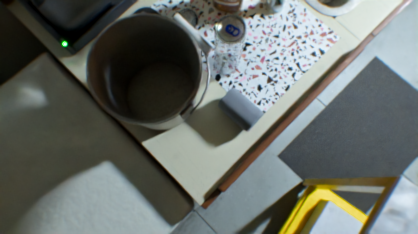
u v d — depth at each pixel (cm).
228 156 65.4
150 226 67.4
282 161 155.0
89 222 67.5
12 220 67.5
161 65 68.6
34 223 67.4
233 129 66.5
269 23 71.1
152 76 68.1
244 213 150.1
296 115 64.7
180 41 56.9
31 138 70.8
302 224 134.5
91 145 70.6
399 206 75.3
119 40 56.3
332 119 158.9
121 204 68.2
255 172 153.7
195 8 71.6
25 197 68.4
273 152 155.7
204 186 64.1
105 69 56.8
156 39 59.7
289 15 71.5
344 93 161.3
